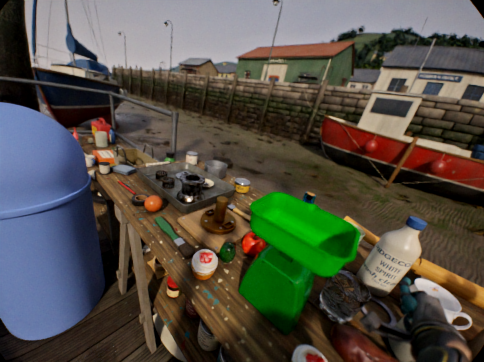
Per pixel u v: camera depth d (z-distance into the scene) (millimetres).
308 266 282
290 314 343
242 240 549
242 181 934
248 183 916
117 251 1353
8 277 666
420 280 466
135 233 717
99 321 973
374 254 489
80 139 1840
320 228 382
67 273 812
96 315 996
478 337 373
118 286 1132
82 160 780
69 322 905
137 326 986
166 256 484
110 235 1303
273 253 375
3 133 550
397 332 260
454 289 483
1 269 645
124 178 833
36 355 791
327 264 261
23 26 1711
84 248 863
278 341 353
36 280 724
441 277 497
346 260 250
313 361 295
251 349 333
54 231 710
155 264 998
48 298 785
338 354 352
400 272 451
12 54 1690
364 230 609
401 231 452
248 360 318
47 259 724
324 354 348
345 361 324
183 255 486
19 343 810
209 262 438
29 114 638
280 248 307
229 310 389
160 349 917
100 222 1452
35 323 798
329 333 385
